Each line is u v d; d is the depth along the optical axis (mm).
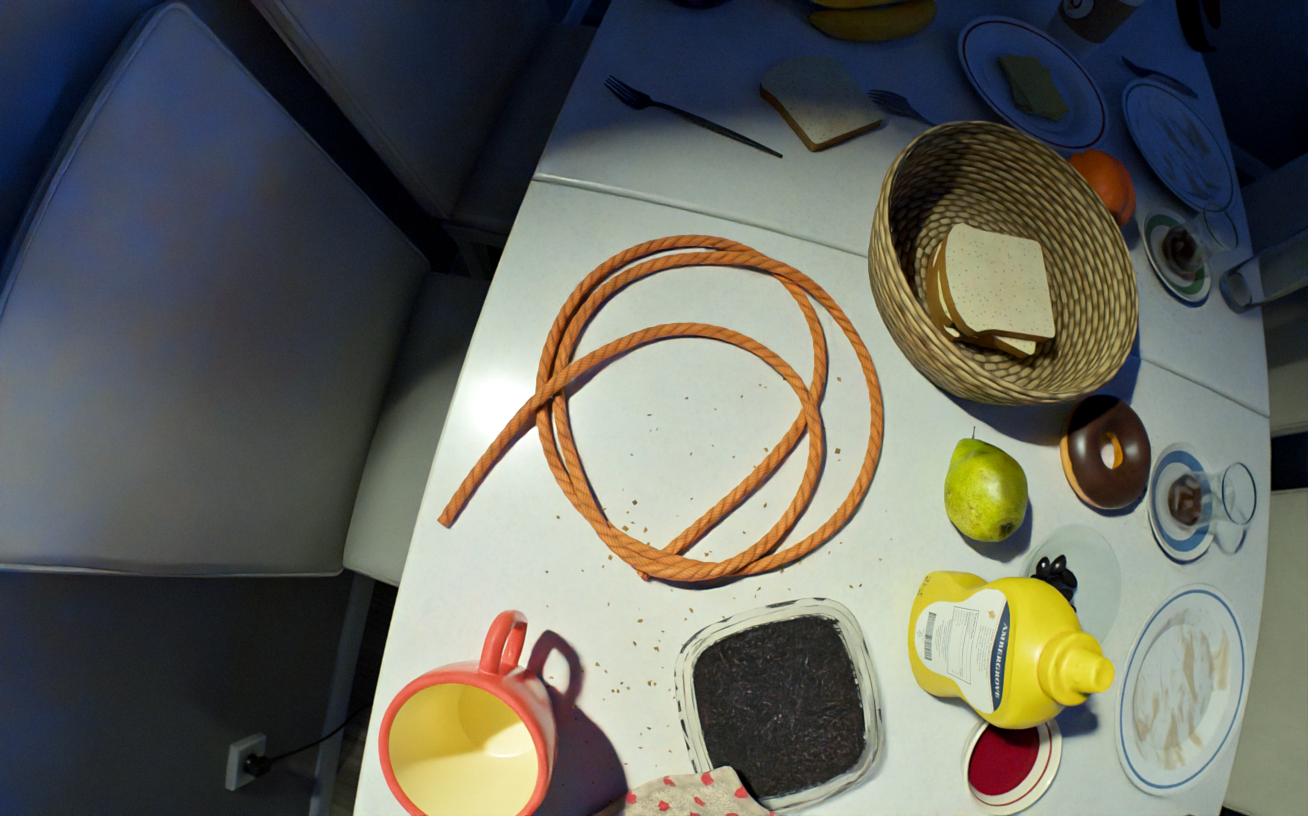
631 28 516
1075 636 244
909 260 457
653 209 473
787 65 491
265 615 787
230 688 706
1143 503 426
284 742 871
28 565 284
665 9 523
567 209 474
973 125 399
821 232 470
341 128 695
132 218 328
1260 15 897
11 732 325
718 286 460
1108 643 403
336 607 1022
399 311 741
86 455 327
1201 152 500
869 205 476
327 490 657
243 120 408
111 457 352
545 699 343
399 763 299
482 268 1033
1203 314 463
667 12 522
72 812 390
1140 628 383
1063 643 244
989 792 361
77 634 420
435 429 737
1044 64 514
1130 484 391
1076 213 416
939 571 397
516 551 421
